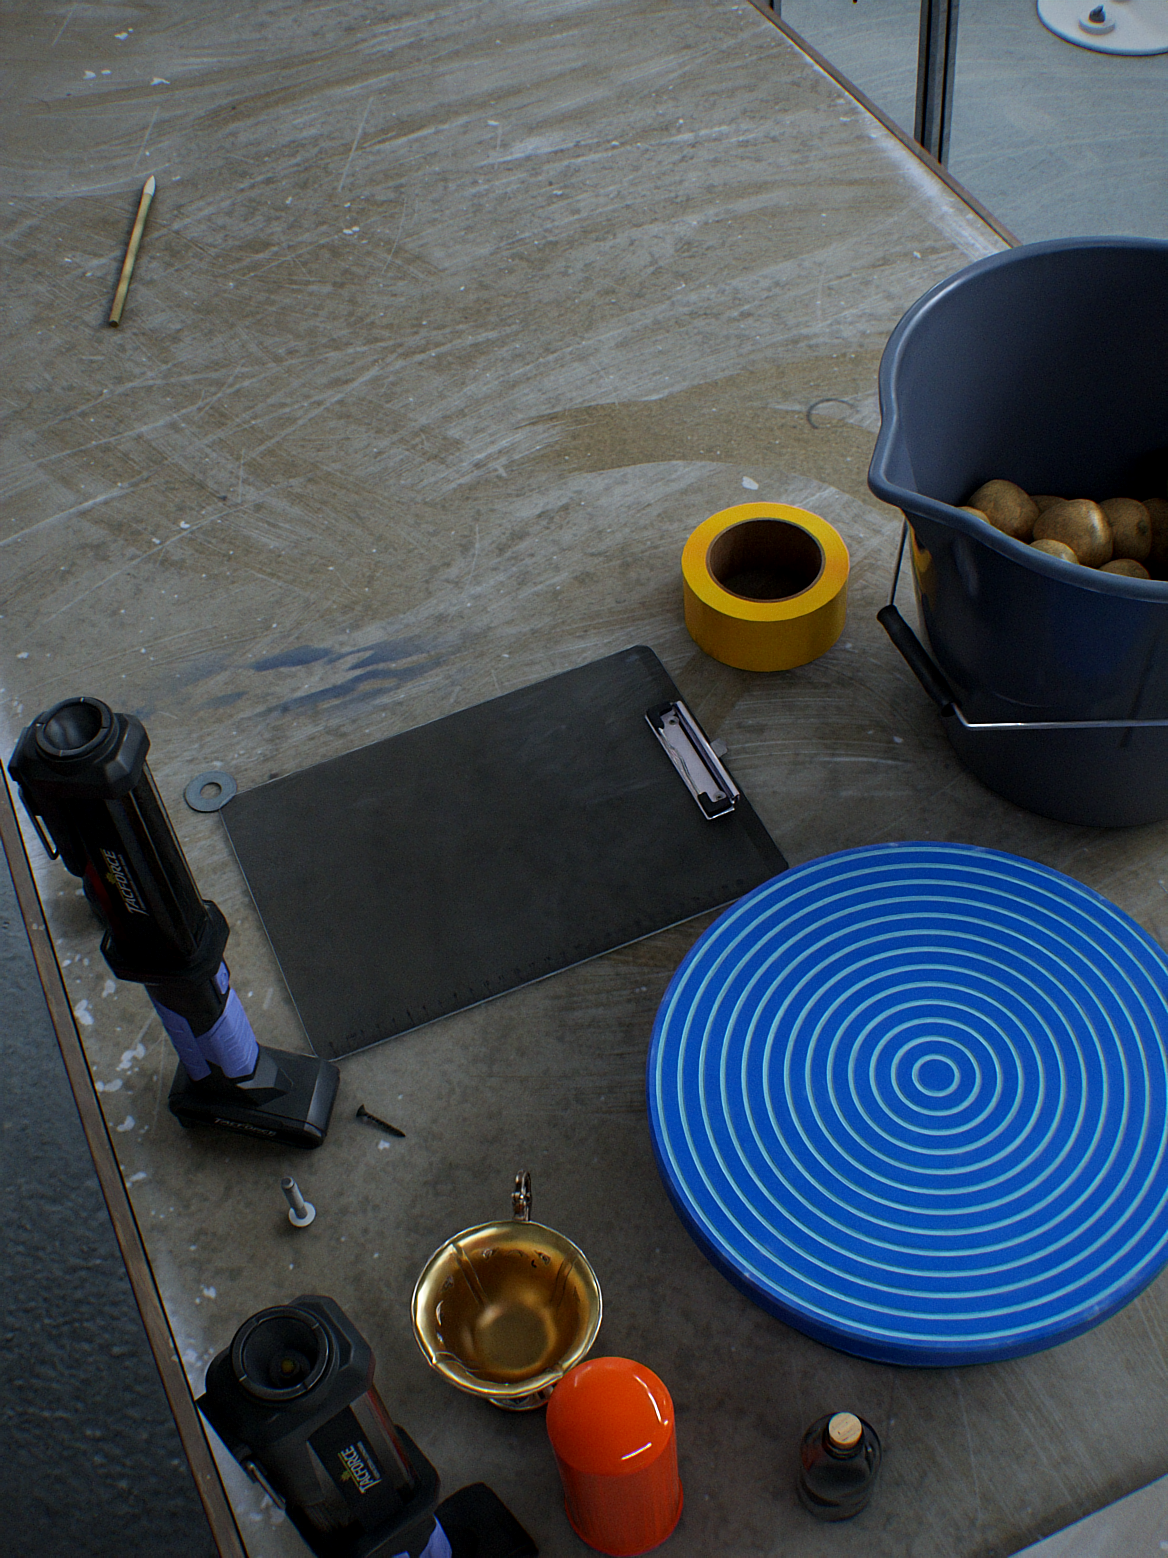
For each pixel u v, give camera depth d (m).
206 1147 1.052
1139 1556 0.845
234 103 1.768
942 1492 0.894
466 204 1.618
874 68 3.376
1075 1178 0.887
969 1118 0.914
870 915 0.995
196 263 1.598
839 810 1.168
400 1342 0.969
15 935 2.273
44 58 1.872
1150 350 1.122
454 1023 1.093
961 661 1.059
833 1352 0.947
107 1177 1.044
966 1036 0.943
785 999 0.966
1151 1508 0.860
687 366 1.452
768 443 1.388
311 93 1.766
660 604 1.291
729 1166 0.909
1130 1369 0.924
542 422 1.422
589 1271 0.898
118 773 0.794
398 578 1.328
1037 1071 0.927
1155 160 3.132
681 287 1.517
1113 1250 0.862
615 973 1.106
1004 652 1.011
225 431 1.448
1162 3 3.437
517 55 1.780
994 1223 0.877
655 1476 0.804
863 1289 0.862
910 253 1.525
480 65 1.773
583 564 1.322
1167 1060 0.924
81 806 0.817
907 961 0.975
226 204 1.653
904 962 0.974
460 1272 0.917
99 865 0.854
